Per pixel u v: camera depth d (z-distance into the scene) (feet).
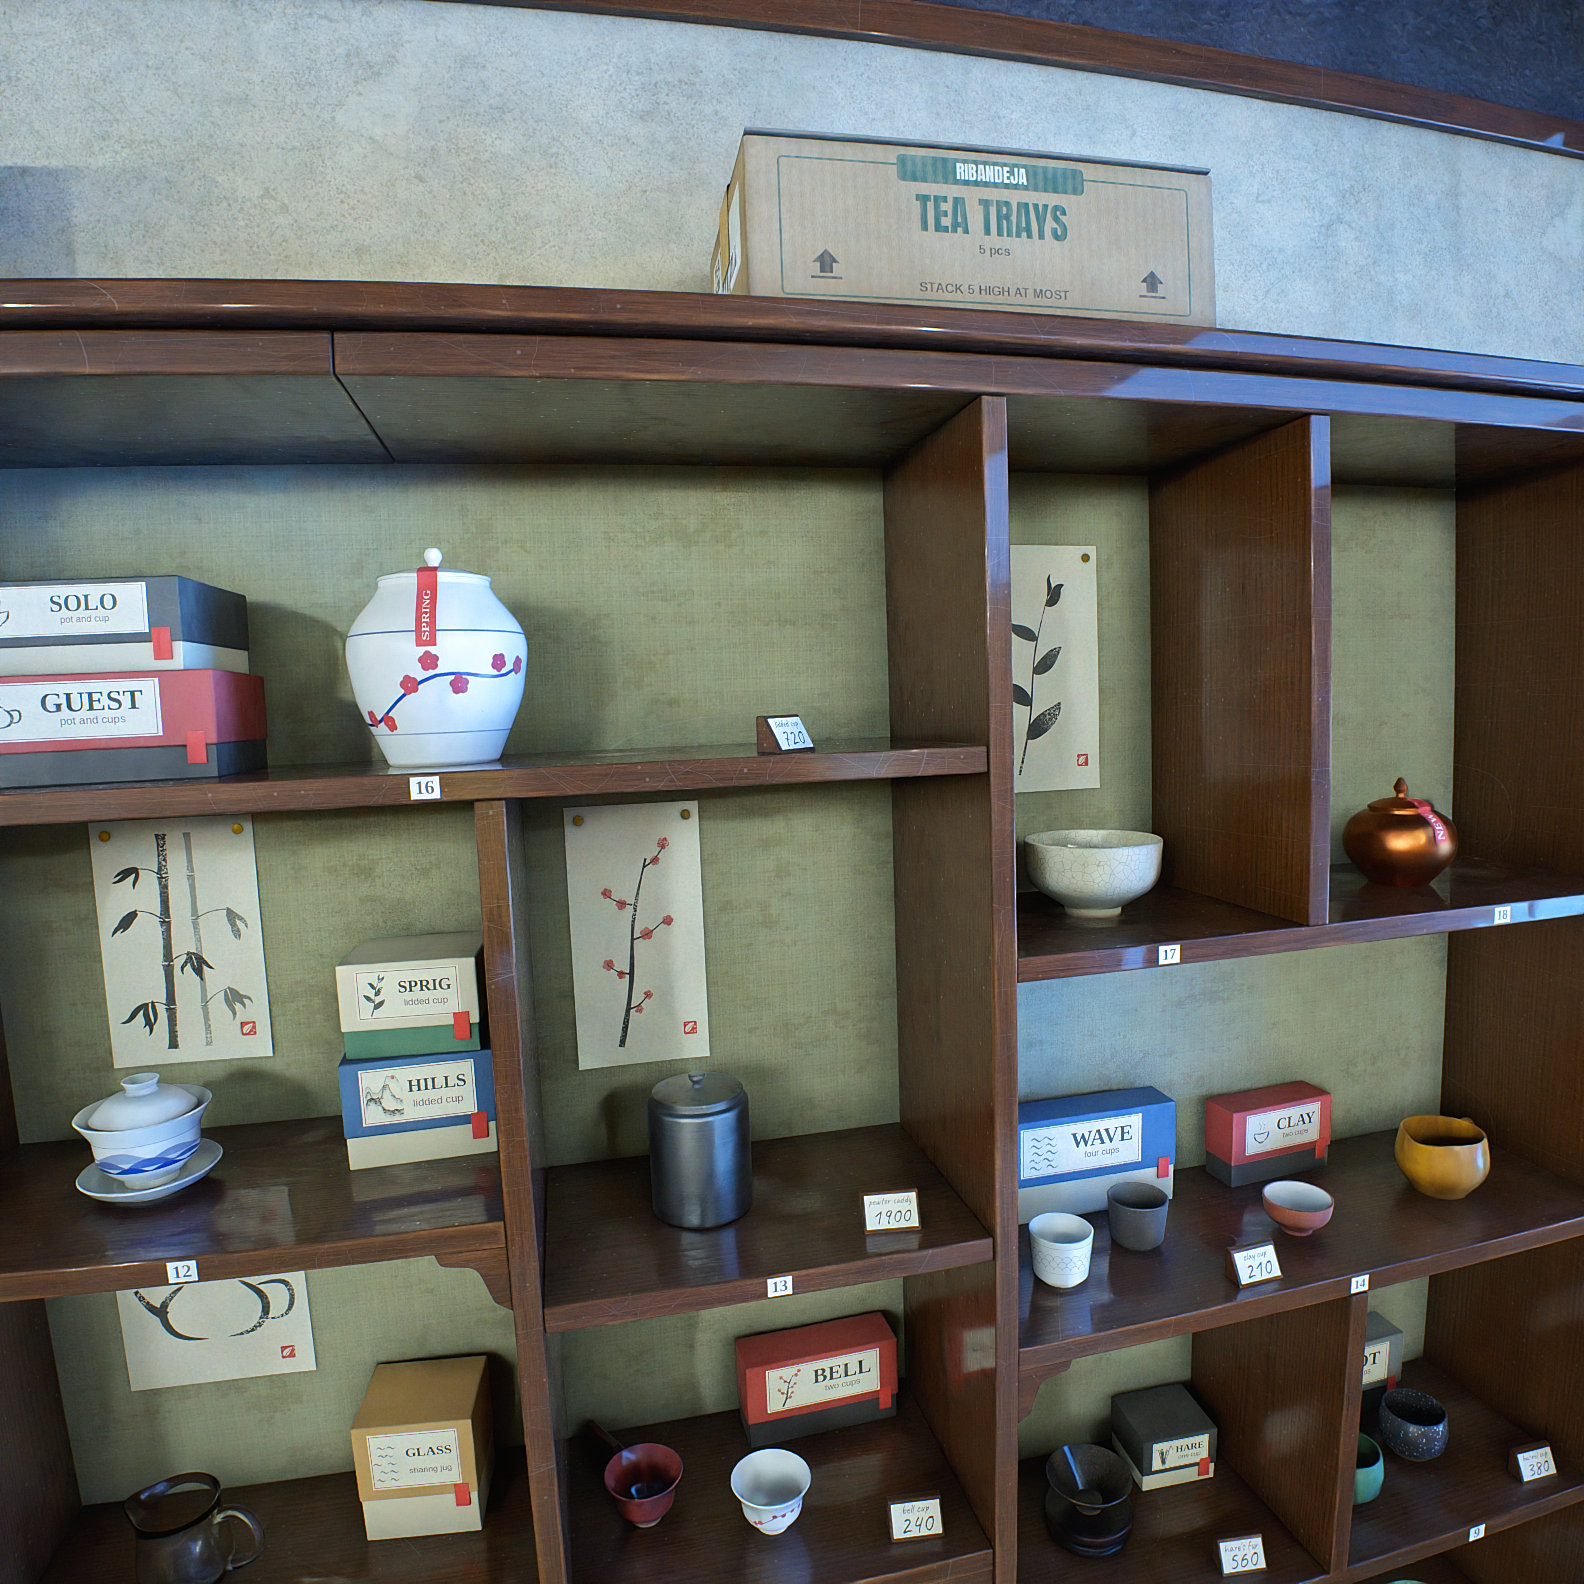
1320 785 2.585
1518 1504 3.034
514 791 2.134
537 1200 2.362
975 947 2.514
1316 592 2.536
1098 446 2.813
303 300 1.884
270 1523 2.687
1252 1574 2.875
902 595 2.907
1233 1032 3.476
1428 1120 3.315
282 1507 2.748
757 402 2.303
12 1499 2.390
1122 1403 3.415
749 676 2.988
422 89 2.706
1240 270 3.321
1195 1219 3.119
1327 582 2.542
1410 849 2.980
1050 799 3.242
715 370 2.138
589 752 2.751
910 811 2.945
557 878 2.908
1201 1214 3.148
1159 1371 3.529
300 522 2.674
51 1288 1.994
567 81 2.791
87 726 2.122
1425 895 2.927
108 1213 2.239
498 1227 2.199
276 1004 2.759
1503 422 2.620
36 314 1.789
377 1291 2.883
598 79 2.810
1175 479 3.078
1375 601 3.470
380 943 2.673
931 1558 2.543
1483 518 3.408
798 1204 2.692
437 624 2.235
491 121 2.755
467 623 2.269
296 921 2.754
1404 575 3.491
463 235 2.765
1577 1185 3.149
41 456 2.403
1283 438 2.595
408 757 2.319
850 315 2.128
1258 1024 3.497
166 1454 2.778
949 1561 2.536
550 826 2.892
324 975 2.782
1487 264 3.554
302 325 1.947
